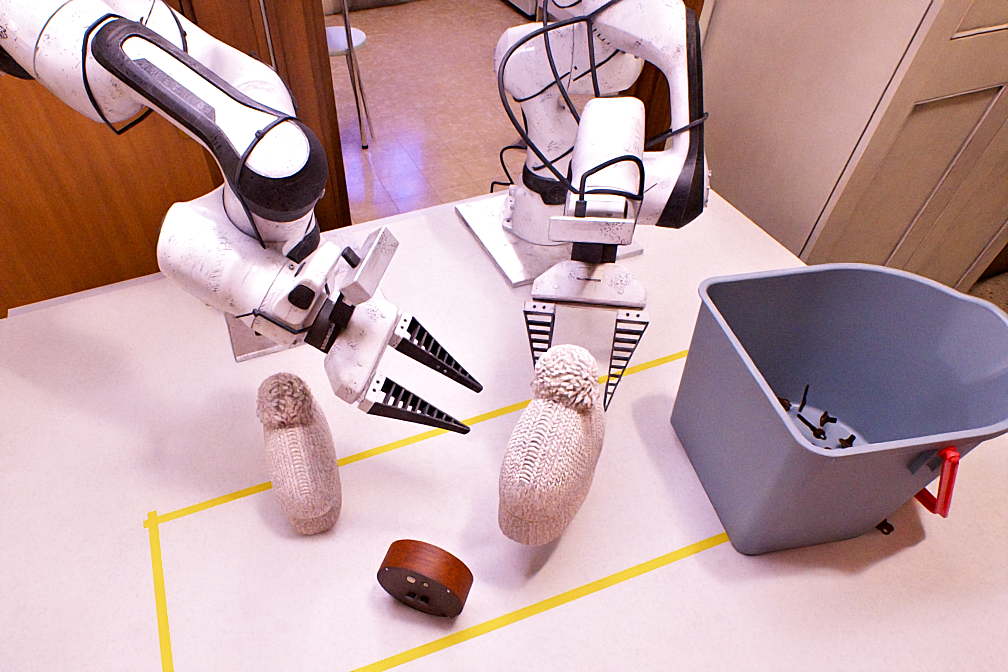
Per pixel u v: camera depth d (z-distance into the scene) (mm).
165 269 640
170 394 1066
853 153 1269
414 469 952
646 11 716
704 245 1288
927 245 1591
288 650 782
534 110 1091
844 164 1291
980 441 646
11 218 1311
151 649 787
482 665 763
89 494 940
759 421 720
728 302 836
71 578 852
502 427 999
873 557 836
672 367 1071
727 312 850
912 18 1090
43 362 1127
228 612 816
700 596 810
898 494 749
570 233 675
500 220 1341
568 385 664
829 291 846
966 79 1196
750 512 783
